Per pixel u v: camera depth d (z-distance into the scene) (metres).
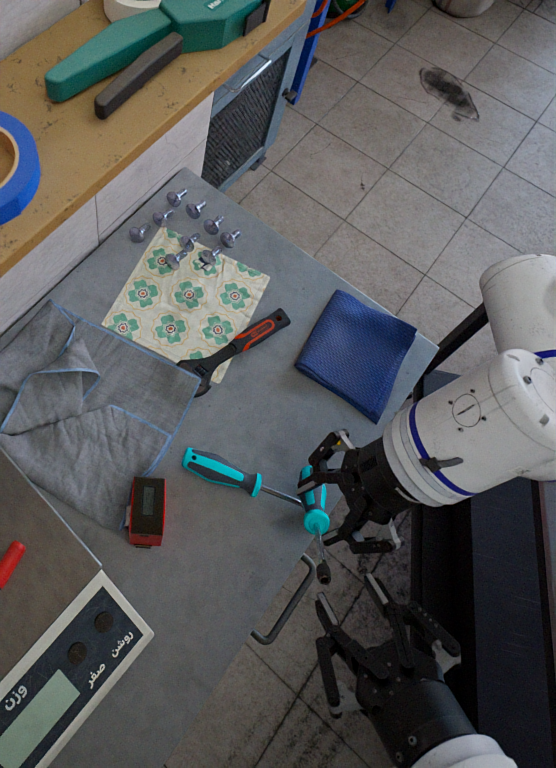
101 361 1.001
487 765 0.506
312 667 1.499
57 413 0.941
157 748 0.755
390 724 0.563
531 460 0.601
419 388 1.656
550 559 0.959
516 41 2.665
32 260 0.958
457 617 1.355
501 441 0.603
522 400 0.589
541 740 1.188
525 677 1.238
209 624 0.822
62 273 1.072
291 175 2.258
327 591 1.582
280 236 1.134
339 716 0.606
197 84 0.632
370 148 2.334
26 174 0.537
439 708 0.556
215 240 1.126
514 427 0.593
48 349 1.001
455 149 2.345
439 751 0.521
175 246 1.116
